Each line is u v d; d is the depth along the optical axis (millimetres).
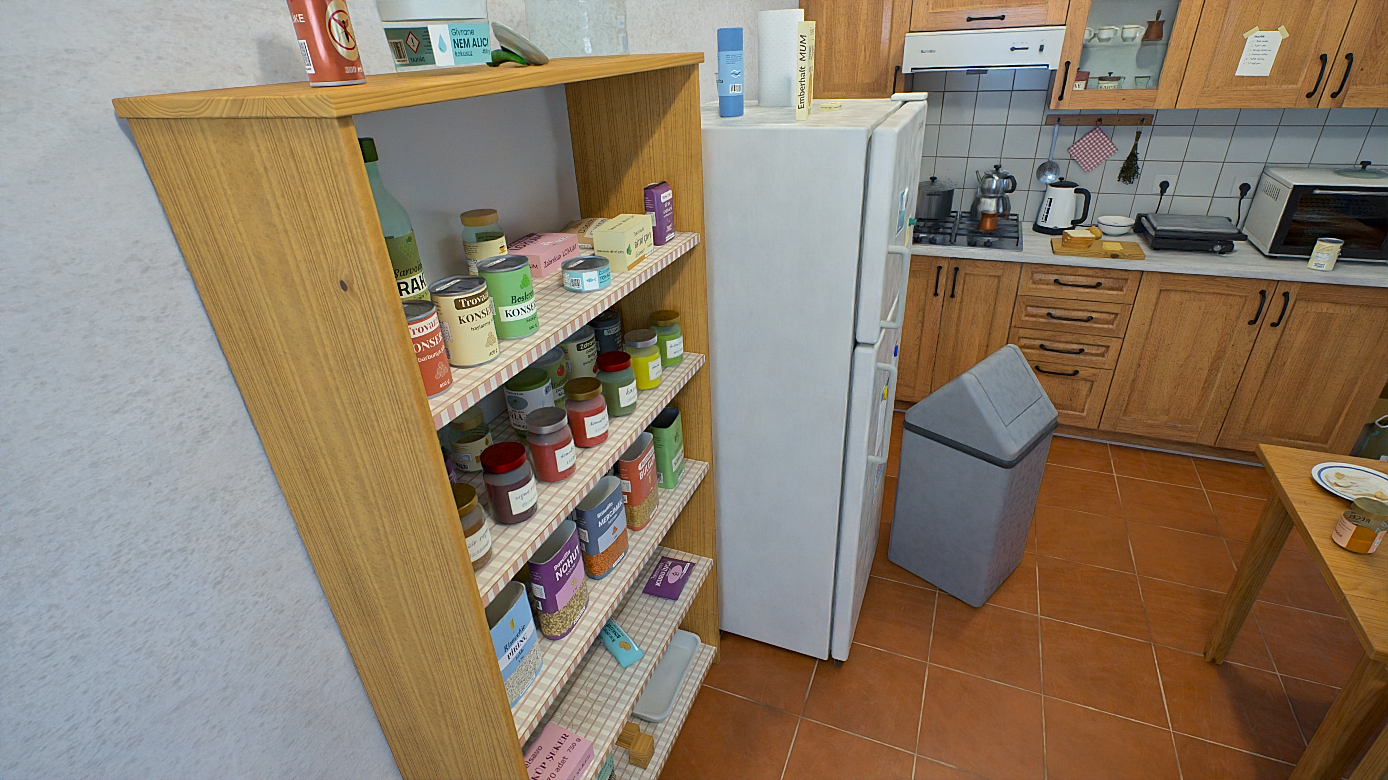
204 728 943
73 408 747
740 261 1596
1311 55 2433
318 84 729
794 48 1717
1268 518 1825
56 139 699
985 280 2995
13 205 675
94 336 755
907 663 2134
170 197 772
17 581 723
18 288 688
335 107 612
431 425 800
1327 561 1439
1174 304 2748
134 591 832
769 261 1567
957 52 2730
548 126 1428
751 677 2115
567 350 1457
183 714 912
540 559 1264
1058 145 3135
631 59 1102
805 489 1831
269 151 677
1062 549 2557
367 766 1246
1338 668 2048
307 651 1084
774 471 1844
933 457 2207
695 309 1589
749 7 2467
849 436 1704
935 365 3261
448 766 1204
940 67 2880
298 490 963
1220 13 2475
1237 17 2464
